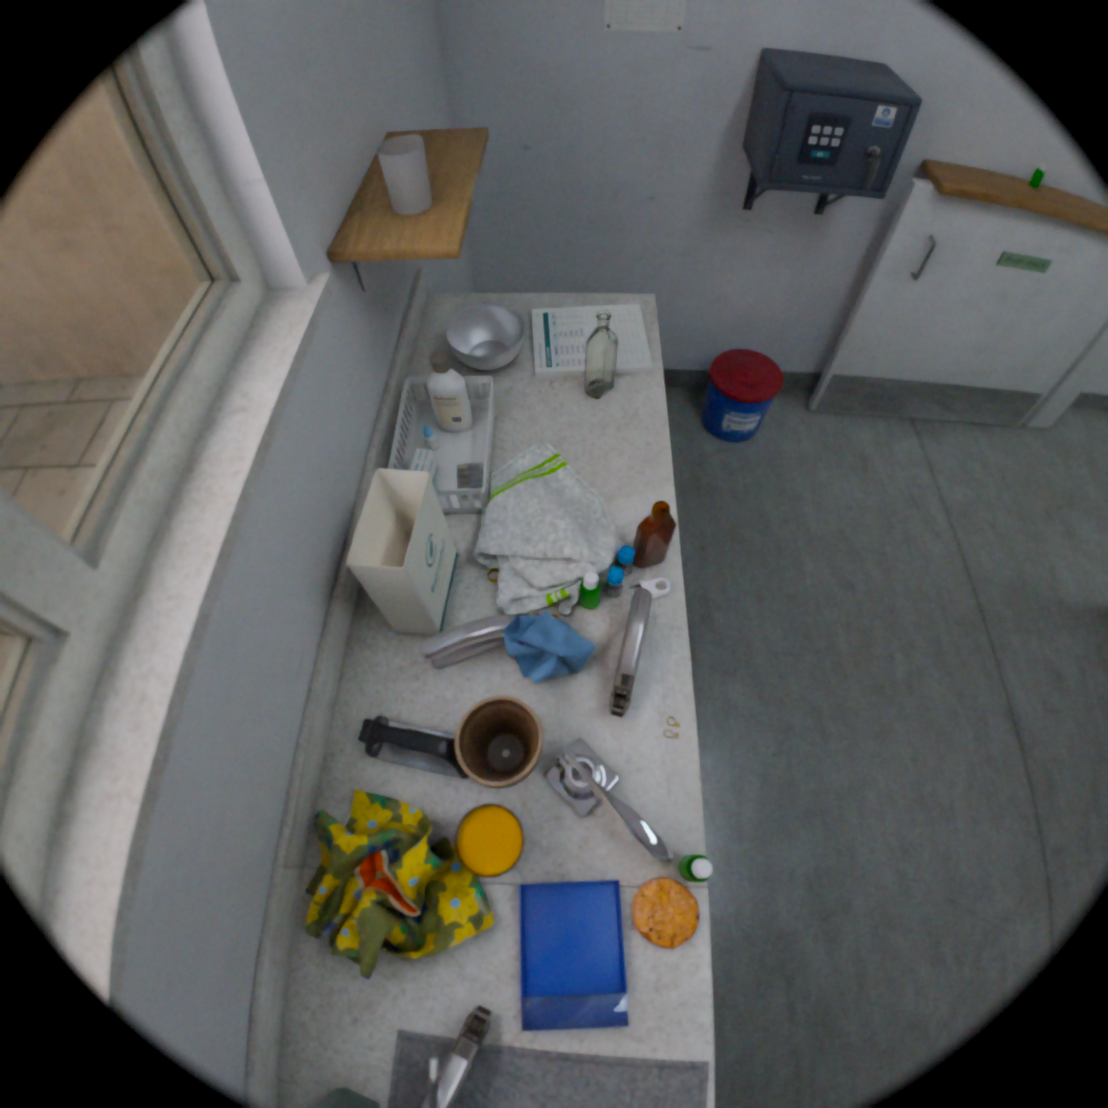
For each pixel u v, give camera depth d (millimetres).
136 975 403
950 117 1418
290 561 730
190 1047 450
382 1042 615
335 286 840
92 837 398
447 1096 526
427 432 1043
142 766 429
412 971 659
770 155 1352
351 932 618
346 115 827
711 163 1623
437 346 1239
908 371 2091
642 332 1231
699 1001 636
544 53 1379
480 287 2039
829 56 1315
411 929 676
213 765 556
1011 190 1449
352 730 818
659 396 1150
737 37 1317
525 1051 609
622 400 1146
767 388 2043
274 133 625
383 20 935
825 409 2309
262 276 726
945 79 1325
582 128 1552
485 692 845
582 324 1247
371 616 911
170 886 472
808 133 1290
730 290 2013
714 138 1558
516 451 1082
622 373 1185
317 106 727
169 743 456
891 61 1314
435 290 1453
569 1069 597
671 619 900
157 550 536
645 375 1182
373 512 770
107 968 346
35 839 375
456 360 1215
